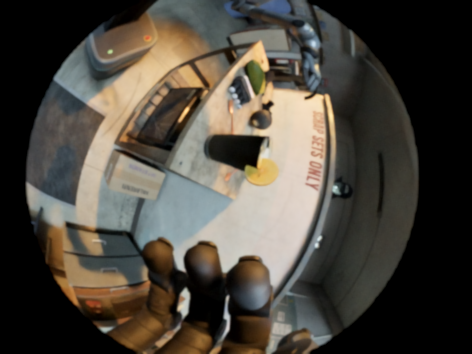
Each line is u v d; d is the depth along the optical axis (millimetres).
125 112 560
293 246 374
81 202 404
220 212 543
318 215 367
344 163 1995
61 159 230
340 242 1546
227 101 282
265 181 184
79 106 245
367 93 739
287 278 329
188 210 615
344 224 1639
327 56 930
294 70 952
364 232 906
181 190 676
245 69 289
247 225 478
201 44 730
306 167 446
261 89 340
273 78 464
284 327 409
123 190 498
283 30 492
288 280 314
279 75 427
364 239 824
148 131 635
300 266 316
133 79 486
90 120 360
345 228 1593
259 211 477
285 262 362
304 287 1334
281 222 427
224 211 537
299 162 465
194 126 221
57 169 207
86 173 429
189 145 226
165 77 586
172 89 707
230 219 515
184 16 332
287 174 474
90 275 162
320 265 1585
